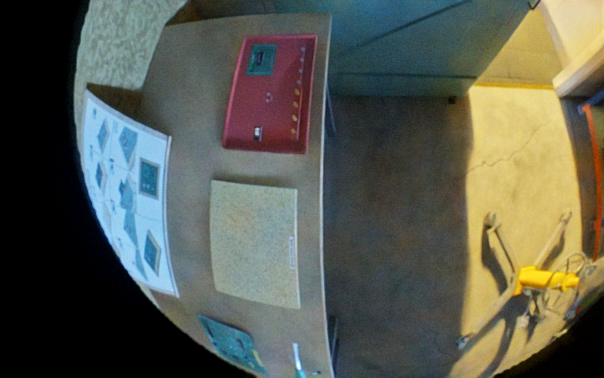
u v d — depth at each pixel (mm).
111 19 377
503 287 1183
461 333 1045
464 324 1077
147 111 561
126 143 400
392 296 1165
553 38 1967
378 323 1083
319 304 433
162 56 634
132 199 372
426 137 1549
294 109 592
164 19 684
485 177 1473
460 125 1594
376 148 1502
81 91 248
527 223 1360
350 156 1473
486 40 1115
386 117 1580
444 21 985
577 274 1159
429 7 942
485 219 1326
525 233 1333
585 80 1520
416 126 1572
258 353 331
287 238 477
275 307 416
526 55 1868
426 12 967
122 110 484
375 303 1141
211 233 456
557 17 1816
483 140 1566
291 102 609
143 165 438
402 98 1636
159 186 469
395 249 1282
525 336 953
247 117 585
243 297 402
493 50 1183
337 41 1126
